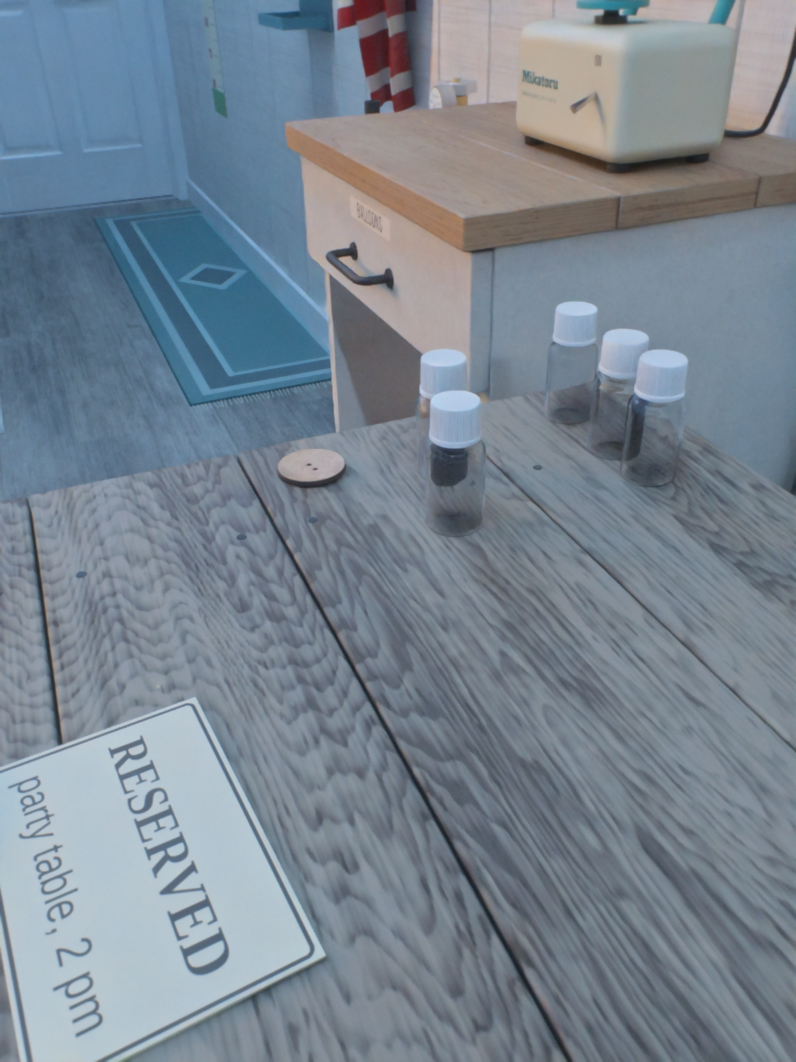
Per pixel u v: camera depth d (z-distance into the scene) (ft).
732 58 2.722
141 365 8.937
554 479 1.967
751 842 1.175
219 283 10.966
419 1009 1.004
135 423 7.856
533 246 2.588
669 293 2.856
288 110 8.752
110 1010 1.005
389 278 3.140
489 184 2.729
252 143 10.304
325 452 2.065
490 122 3.618
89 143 14.048
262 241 10.932
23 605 1.639
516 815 1.219
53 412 8.081
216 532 1.825
